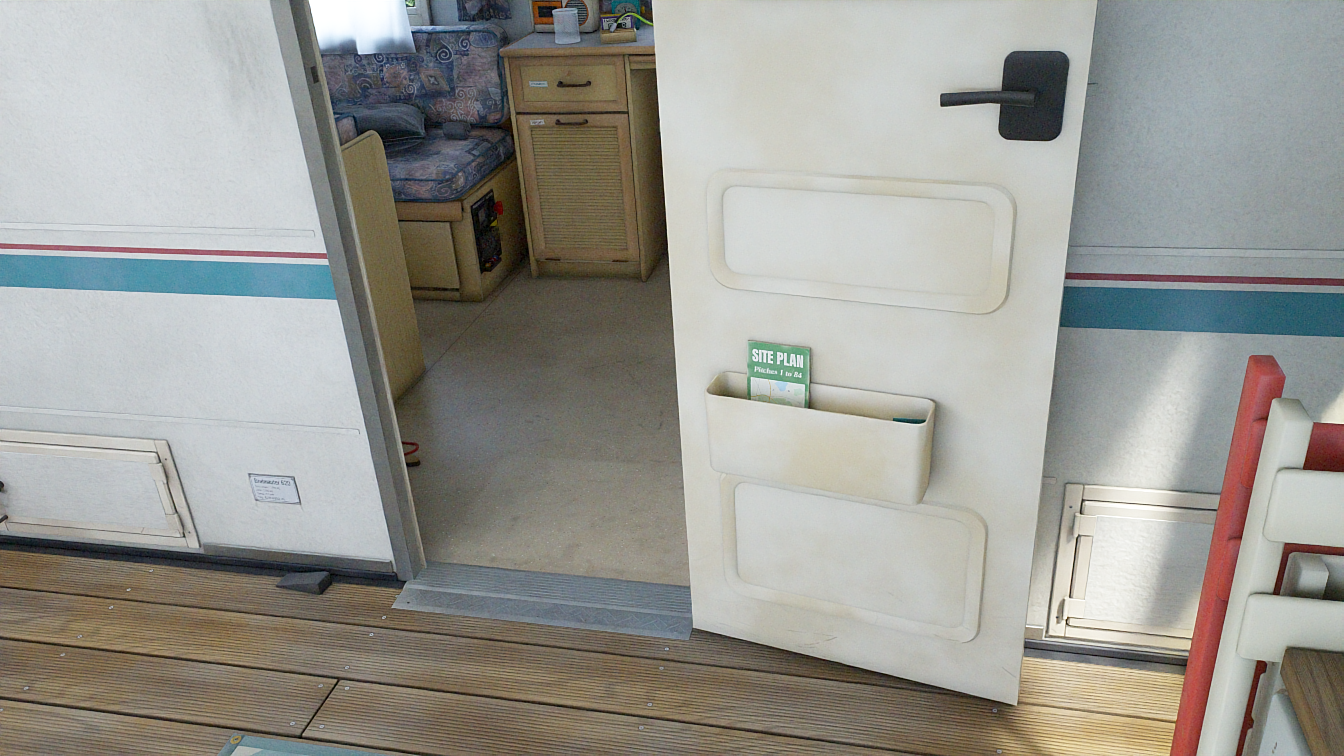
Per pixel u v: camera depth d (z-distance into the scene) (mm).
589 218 3676
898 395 1683
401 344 3065
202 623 2227
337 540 2303
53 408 2316
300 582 2292
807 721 1877
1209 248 1606
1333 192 1534
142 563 2431
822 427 1665
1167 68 1510
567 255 3752
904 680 1950
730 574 1986
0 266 2168
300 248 1983
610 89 3452
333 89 3957
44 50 1917
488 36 3775
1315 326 1624
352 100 3952
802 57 1512
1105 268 1656
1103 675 1933
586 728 1895
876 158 1533
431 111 3888
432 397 3057
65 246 2107
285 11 1770
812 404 1751
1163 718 1838
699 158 1643
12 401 2334
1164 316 1668
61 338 2219
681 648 2061
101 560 2452
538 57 3451
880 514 1801
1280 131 1514
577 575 2281
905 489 1657
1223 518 892
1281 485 765
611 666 2030
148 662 2130
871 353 1674
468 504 2553
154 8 1830
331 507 2263
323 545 2319
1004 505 1699
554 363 3202
